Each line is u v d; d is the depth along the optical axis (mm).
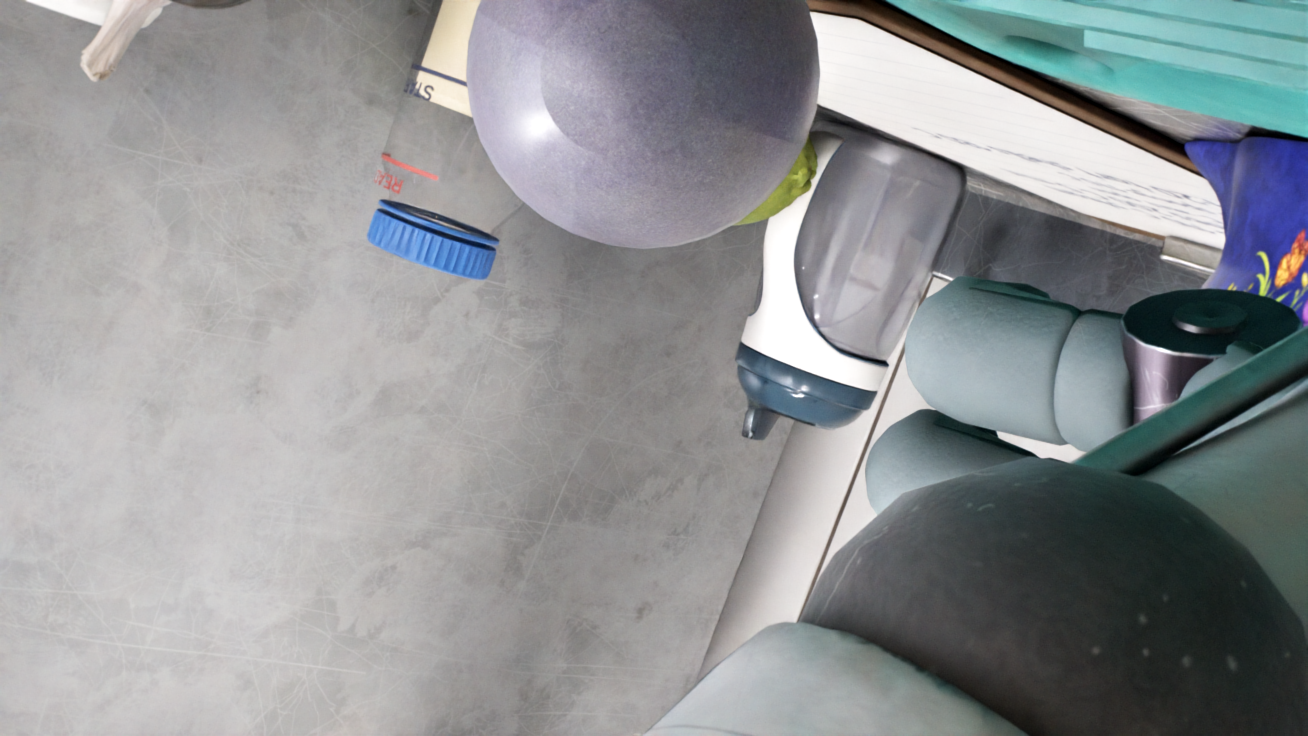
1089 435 133
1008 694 57
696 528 874
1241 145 298
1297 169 271
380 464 756
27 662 692
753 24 237
